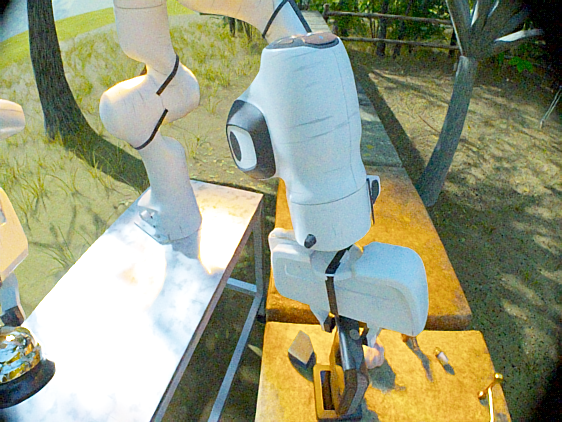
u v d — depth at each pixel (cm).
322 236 27.8
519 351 118.0
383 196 83.1
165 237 81.2
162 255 77.5
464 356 47.7
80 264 75.1
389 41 471.3
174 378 55.6
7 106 17.7
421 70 478.3
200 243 80.7
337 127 24.0
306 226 28.3
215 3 35.3
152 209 79.0
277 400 44.2
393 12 508.1
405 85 408.7
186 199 79.2
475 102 366.6
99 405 49.4
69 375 53.1
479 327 129.6
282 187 87.2
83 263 75.4
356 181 26.4
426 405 42.4
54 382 51.8
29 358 21.0
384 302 29.4
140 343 59.0
